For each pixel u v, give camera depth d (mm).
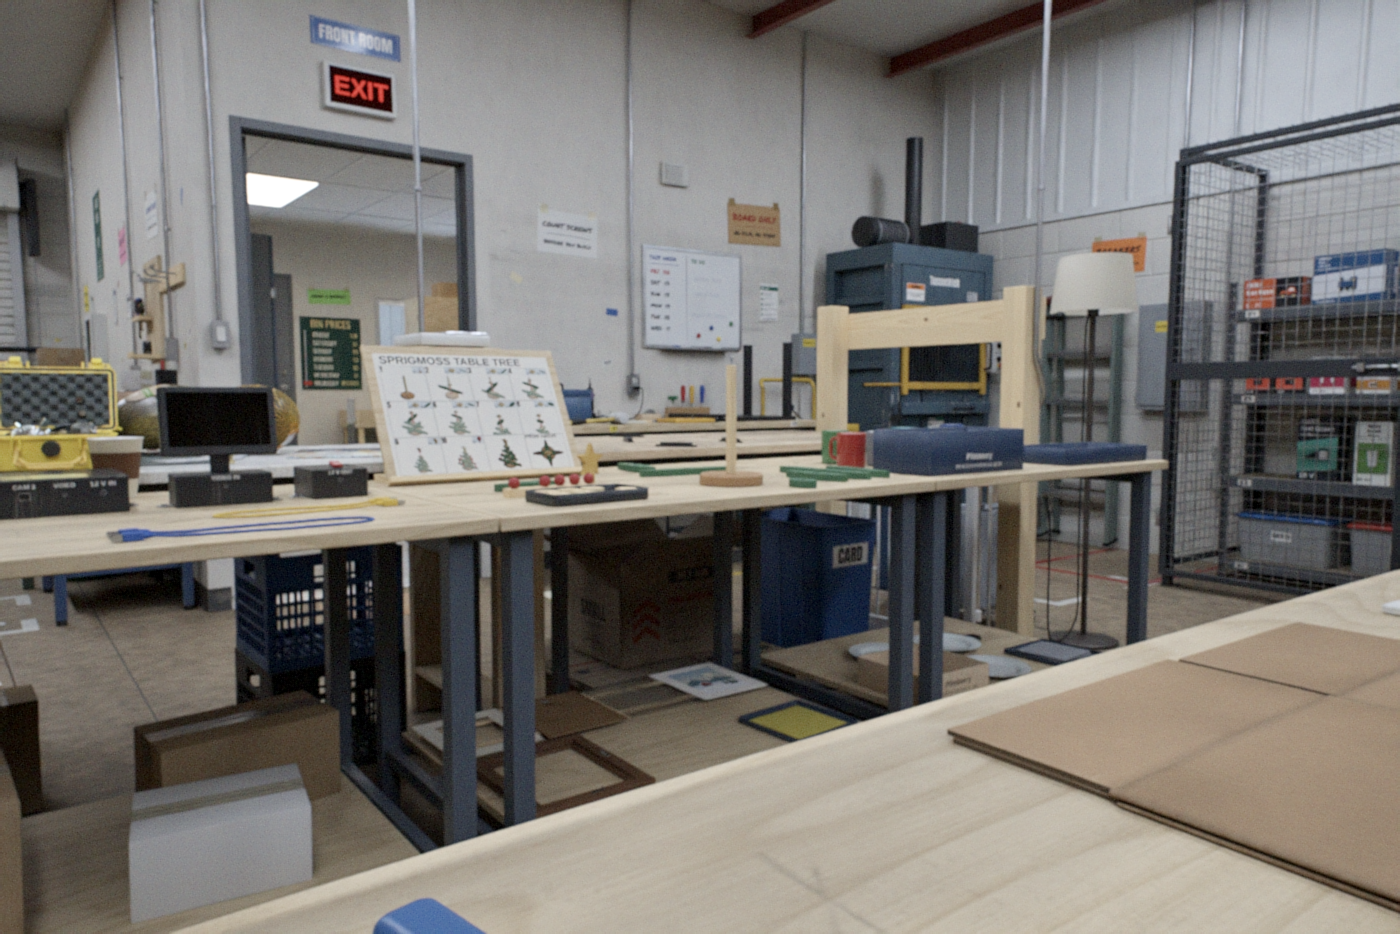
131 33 5061
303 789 1582
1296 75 4997
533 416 2256
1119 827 437
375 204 8451
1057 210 6069
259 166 7095
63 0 5686
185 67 4040
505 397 2236
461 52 4734
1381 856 399
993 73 6420
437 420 2114
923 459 2231
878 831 431
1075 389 6033
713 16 5626
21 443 1860
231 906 1458
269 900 1473
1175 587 4724
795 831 431
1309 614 856
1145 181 5633
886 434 2318
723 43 5681
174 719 1807
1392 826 426
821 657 2782
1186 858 410
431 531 1444
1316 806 445
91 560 1190
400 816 1794
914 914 364
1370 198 4757
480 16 4782
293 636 2644
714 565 2690
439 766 1996
